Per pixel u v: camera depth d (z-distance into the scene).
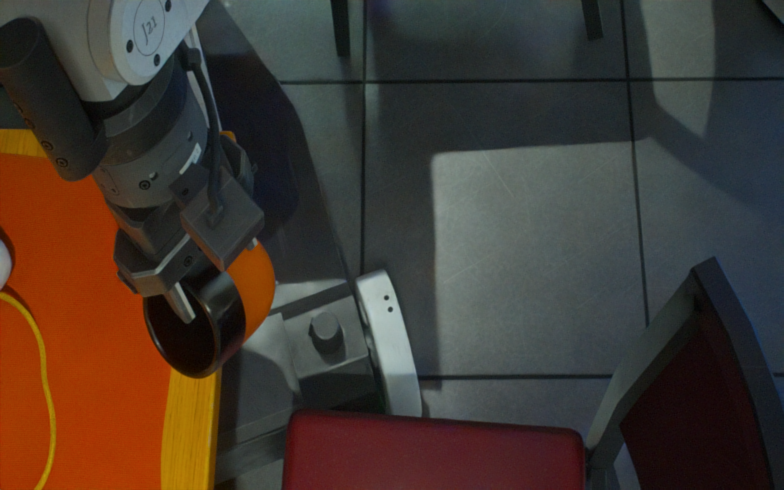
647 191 2.027
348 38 2.083
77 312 1.141
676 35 2.139
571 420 1.883
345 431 1.396
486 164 2.047
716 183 2.032
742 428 1.035
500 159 2.050
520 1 2.166
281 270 1.792
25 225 1.174
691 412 1.137
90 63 0.742
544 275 1.972
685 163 2.046
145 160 0.810
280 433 1.710
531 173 2.040
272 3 2.167
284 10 2.162
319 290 1.780
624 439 1.300
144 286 0.893
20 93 0.726
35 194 1.186
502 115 2.082
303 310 1.729
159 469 1.085
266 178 1.848
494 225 2.006
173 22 0.770
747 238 1.995
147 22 0.746
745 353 1.020
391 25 2.149
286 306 1.756
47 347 1.128
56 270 1.157
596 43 2.133
